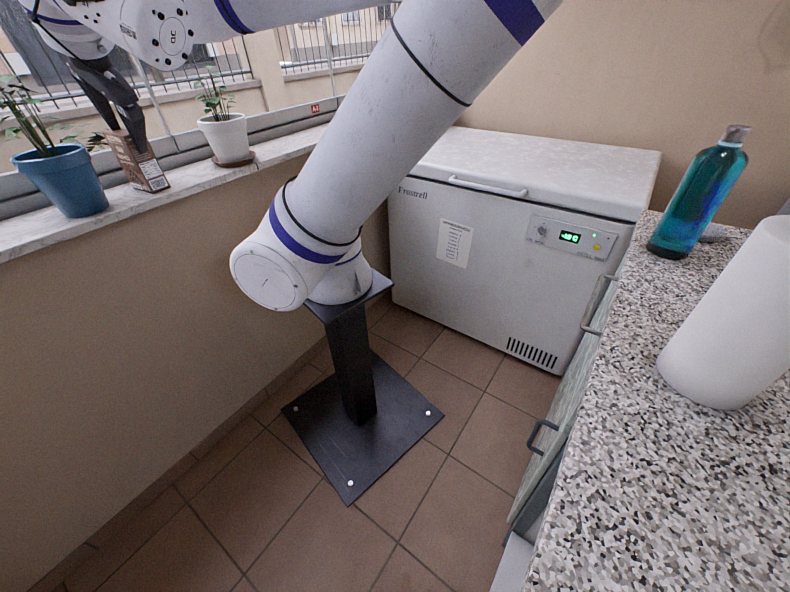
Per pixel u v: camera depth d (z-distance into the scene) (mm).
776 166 1159
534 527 831
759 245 333
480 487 1139
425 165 1243
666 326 537
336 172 449
